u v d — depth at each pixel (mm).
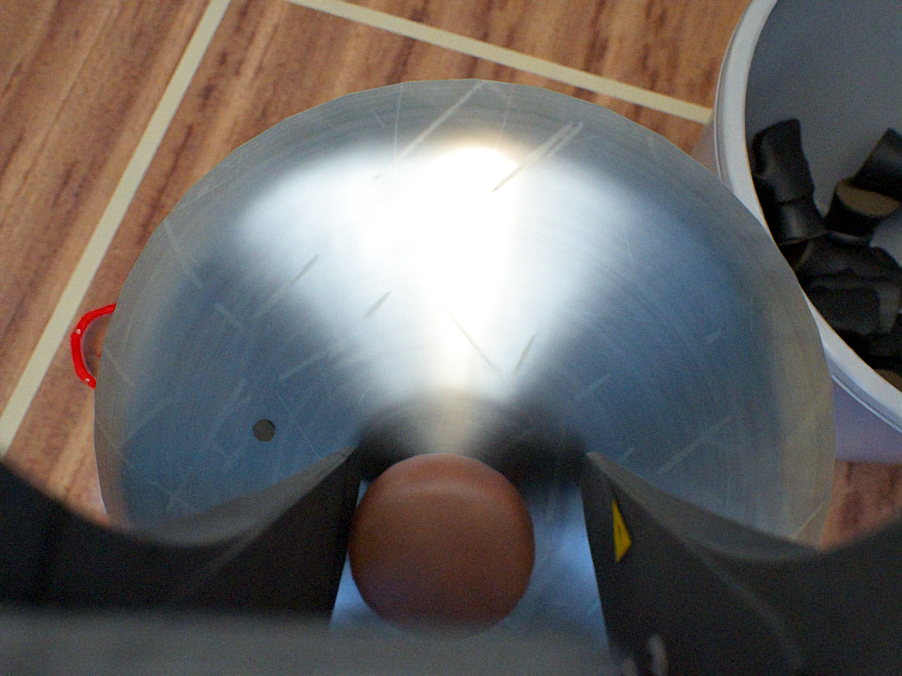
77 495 451
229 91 531
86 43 537
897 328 430
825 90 415
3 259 490
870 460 339
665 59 555
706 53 558
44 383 469
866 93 415
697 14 567
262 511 96
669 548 92
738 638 71
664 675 95
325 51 544
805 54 377
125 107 524
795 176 430
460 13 558
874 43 378
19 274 488
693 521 94
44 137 515
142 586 61
